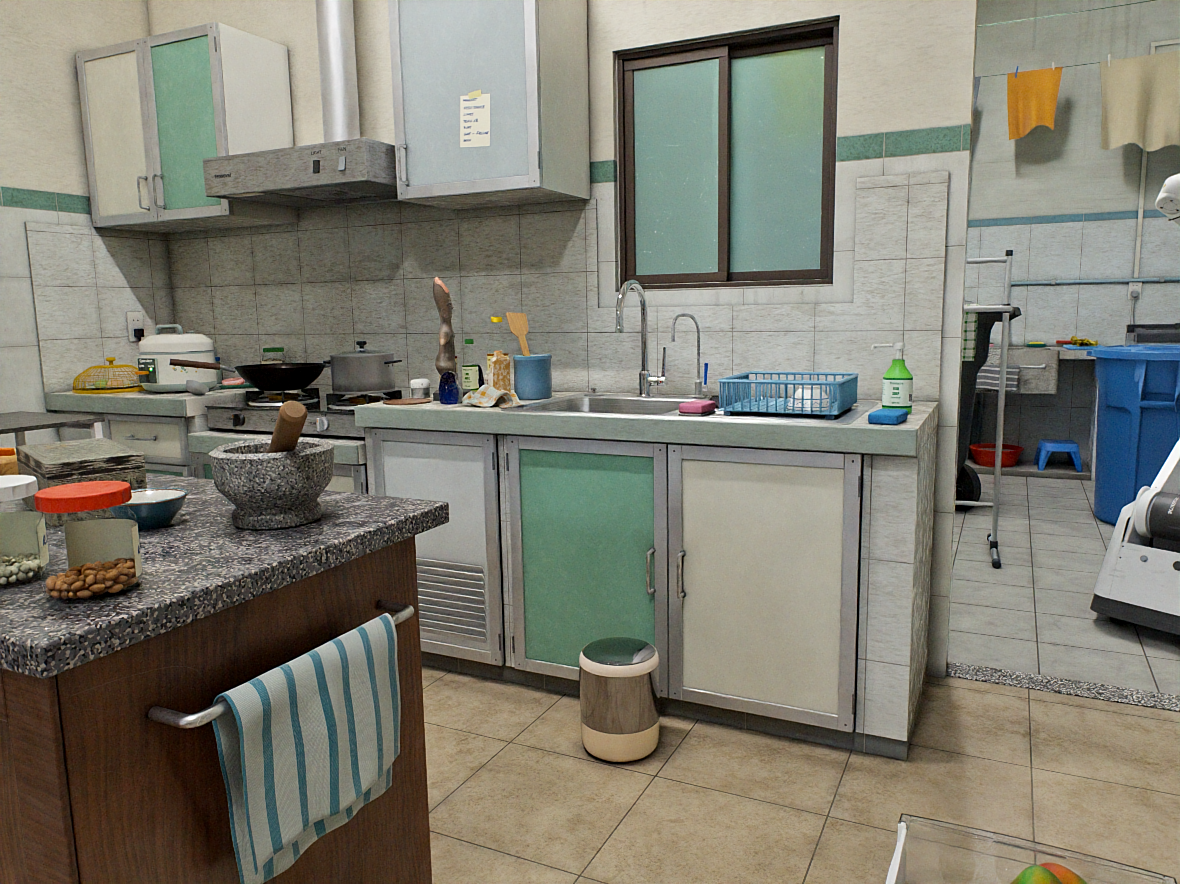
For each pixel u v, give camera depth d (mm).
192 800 919
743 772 2056
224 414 2955
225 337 3625
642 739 2095
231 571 938
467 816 1897
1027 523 4323
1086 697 2410
